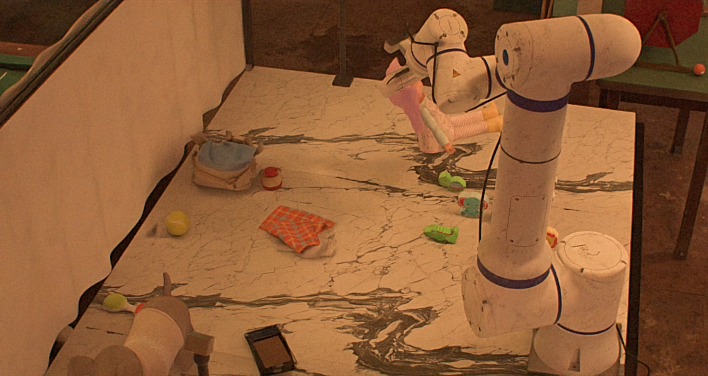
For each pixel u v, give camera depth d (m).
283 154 3.092
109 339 2.450
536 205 2.029
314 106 3.316
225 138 3.164
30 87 2.078
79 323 2.494
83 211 2.489
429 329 2.480
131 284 2.613
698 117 4.789
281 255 2.708
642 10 3.510
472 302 2.243
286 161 3.062
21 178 2.182
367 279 2.630
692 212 3.808
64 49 2.219
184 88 3.043
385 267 2.668
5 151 2.087
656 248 3.996
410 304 2.553
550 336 2.348
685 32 3.518
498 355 2.408
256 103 3.332
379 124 3.227
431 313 2.526
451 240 2.737
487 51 5.303
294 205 2.885
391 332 2.472
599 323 2.273
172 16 2.884
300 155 3.087
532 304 2.181
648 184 4.346
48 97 2.262
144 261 2.687
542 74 1.831
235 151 2.890
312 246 2.691
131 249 2.727
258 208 2.874
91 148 2.490
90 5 5.775
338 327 2.487
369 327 2.486
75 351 2.416
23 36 5.475
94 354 2.408
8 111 2.005
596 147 3.123
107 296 2.544
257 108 3.307
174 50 2.939
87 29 2.287
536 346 2.396
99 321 2.501
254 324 2.495
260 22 5.575
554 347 2.340
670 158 4.507
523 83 1.840
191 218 2.837
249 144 2.931
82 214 2.490
